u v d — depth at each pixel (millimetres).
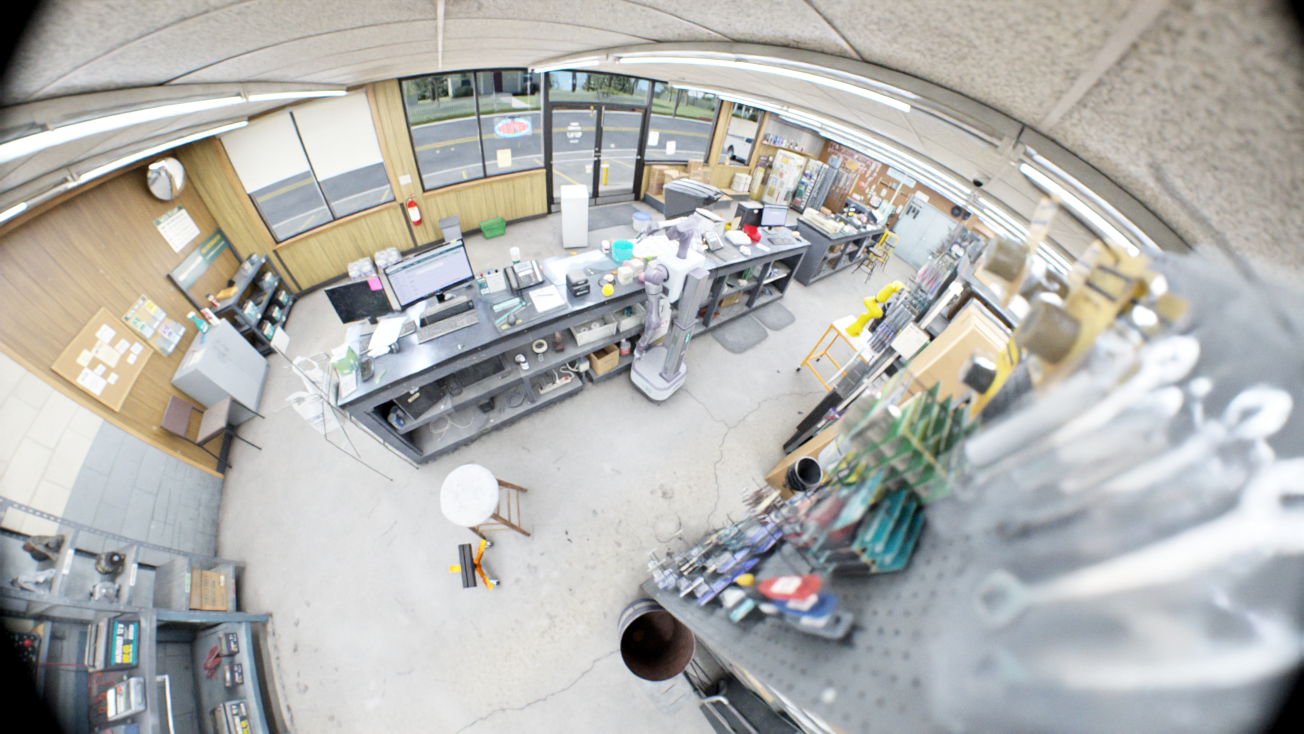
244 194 1306
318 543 1090
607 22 831
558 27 905
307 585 869
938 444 299
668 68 2262
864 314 2442
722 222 2814
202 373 843
